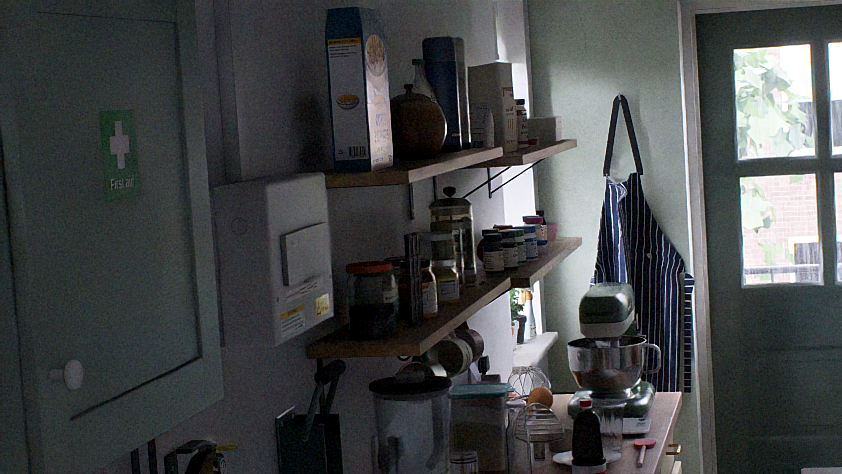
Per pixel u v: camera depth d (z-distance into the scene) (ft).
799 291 18.395
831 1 17.903
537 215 14.734
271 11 9.063
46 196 4.900
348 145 9.279
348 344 9.371
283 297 7.923
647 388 15.009
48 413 4.850
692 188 18.319
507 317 15.947
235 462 8.177
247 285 7.808
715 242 18.544
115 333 5.401
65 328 5.034
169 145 5.942
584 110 18.004
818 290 18.349
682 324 18.001
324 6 10.107
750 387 18.660
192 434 7.619
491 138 12.712
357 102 9.245
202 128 6.226
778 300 18.455
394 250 11.595
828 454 18.502
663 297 17.955
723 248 18.531
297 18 9.539
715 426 18.748
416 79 11.068
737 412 18.678
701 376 18.504
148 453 6.909
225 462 7.306
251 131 8.641
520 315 16.987
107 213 5.380
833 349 18.417
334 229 10.113
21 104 4.765
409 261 9.851
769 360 18.561
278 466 8.829
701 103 18.426
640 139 17.902
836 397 18.431
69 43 5.148
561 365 18.339
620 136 17.946
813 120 18.220
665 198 17.906
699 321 18.448
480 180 14.881
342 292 10.229
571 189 18.120
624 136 17.937
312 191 8.476
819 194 18.253
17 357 4.796
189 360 6.044
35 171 4.836
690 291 17.931
